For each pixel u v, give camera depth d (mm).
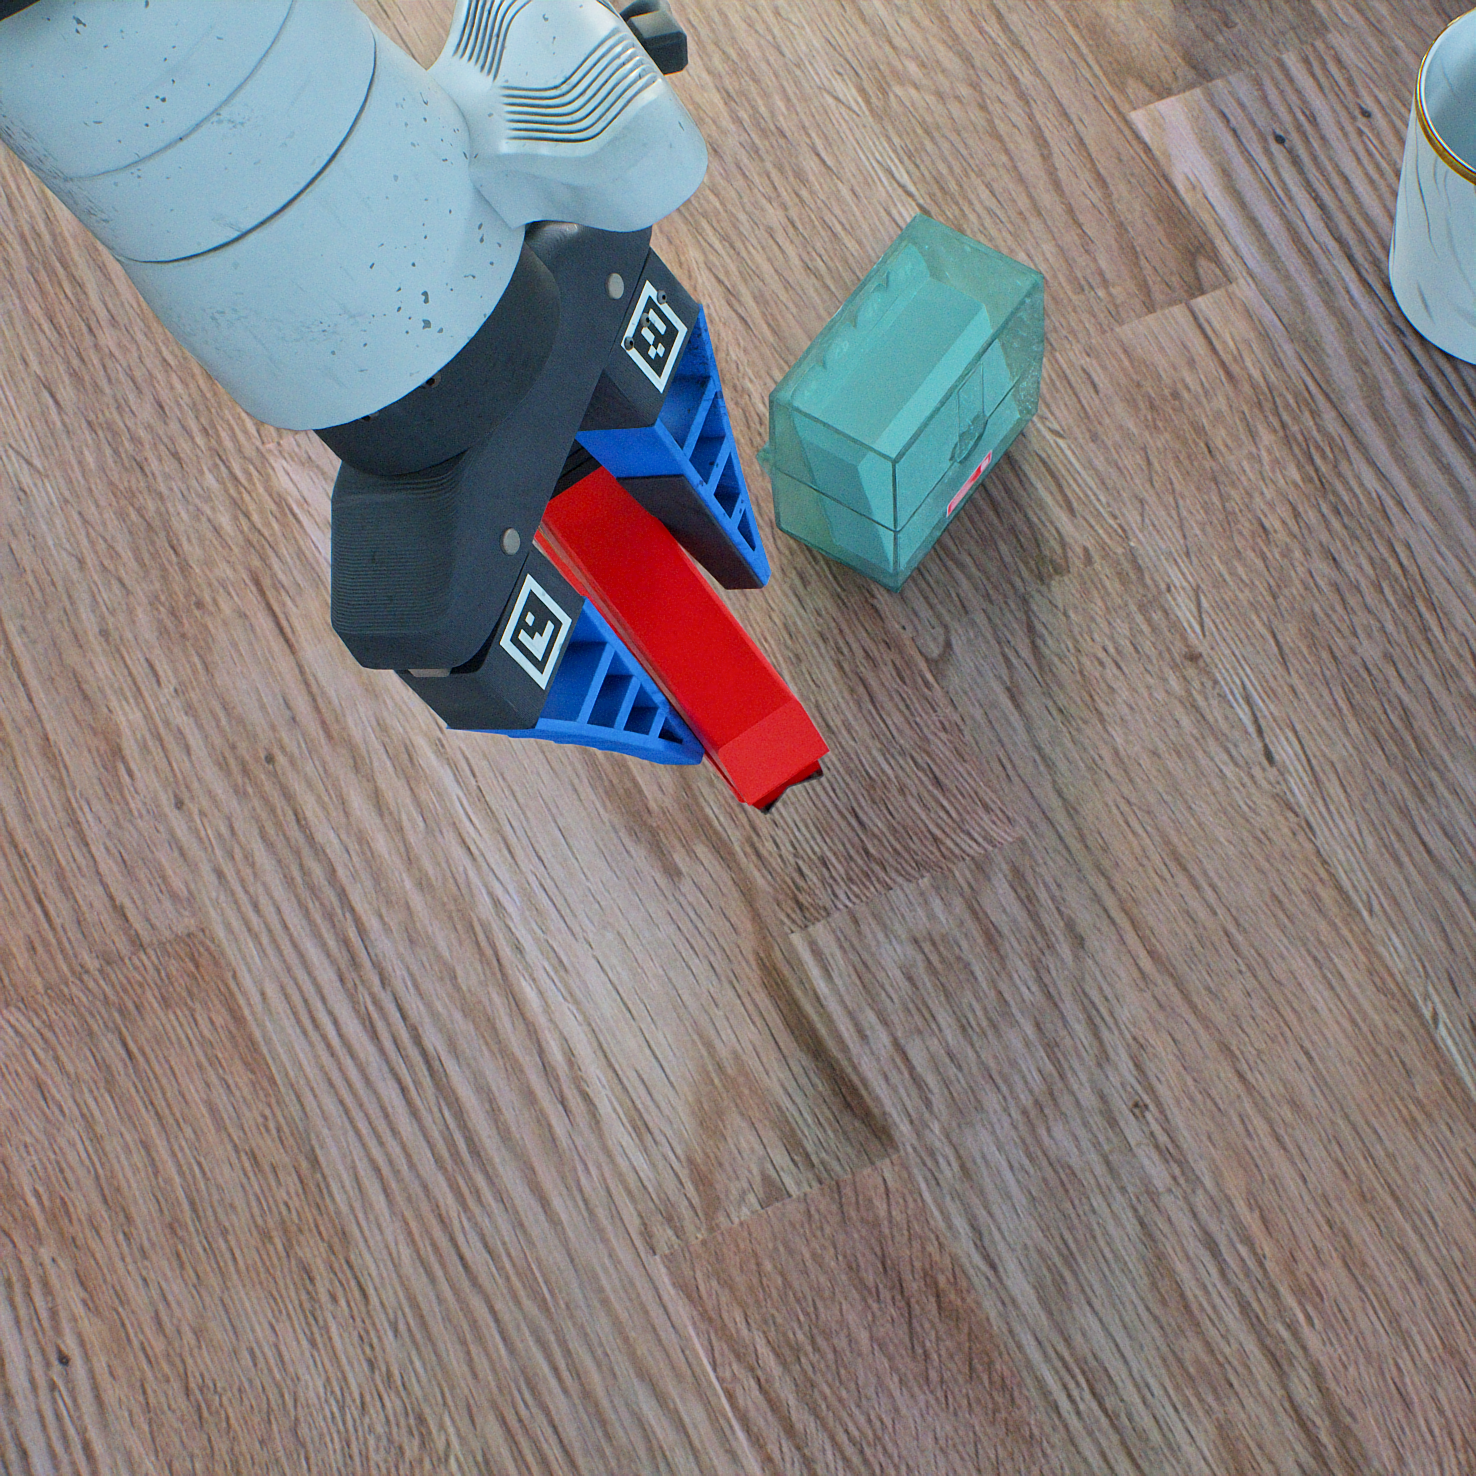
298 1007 1216
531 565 849
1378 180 1363
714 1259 1168
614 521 920
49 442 1329
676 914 1228
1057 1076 1194
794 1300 1161
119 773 1262
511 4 818
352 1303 1166
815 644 1276
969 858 1234
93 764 1264
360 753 1262
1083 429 1315
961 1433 1138
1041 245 1354
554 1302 1163
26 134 750
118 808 1255
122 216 764
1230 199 1361
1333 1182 1173
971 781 1248
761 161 1378
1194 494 1300
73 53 732
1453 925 1215
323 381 794
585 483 926
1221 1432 1135
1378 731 1251
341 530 837
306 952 1226
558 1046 1206
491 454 826
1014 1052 1199
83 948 1230
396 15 1418
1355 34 1396
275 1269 1172
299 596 1293
